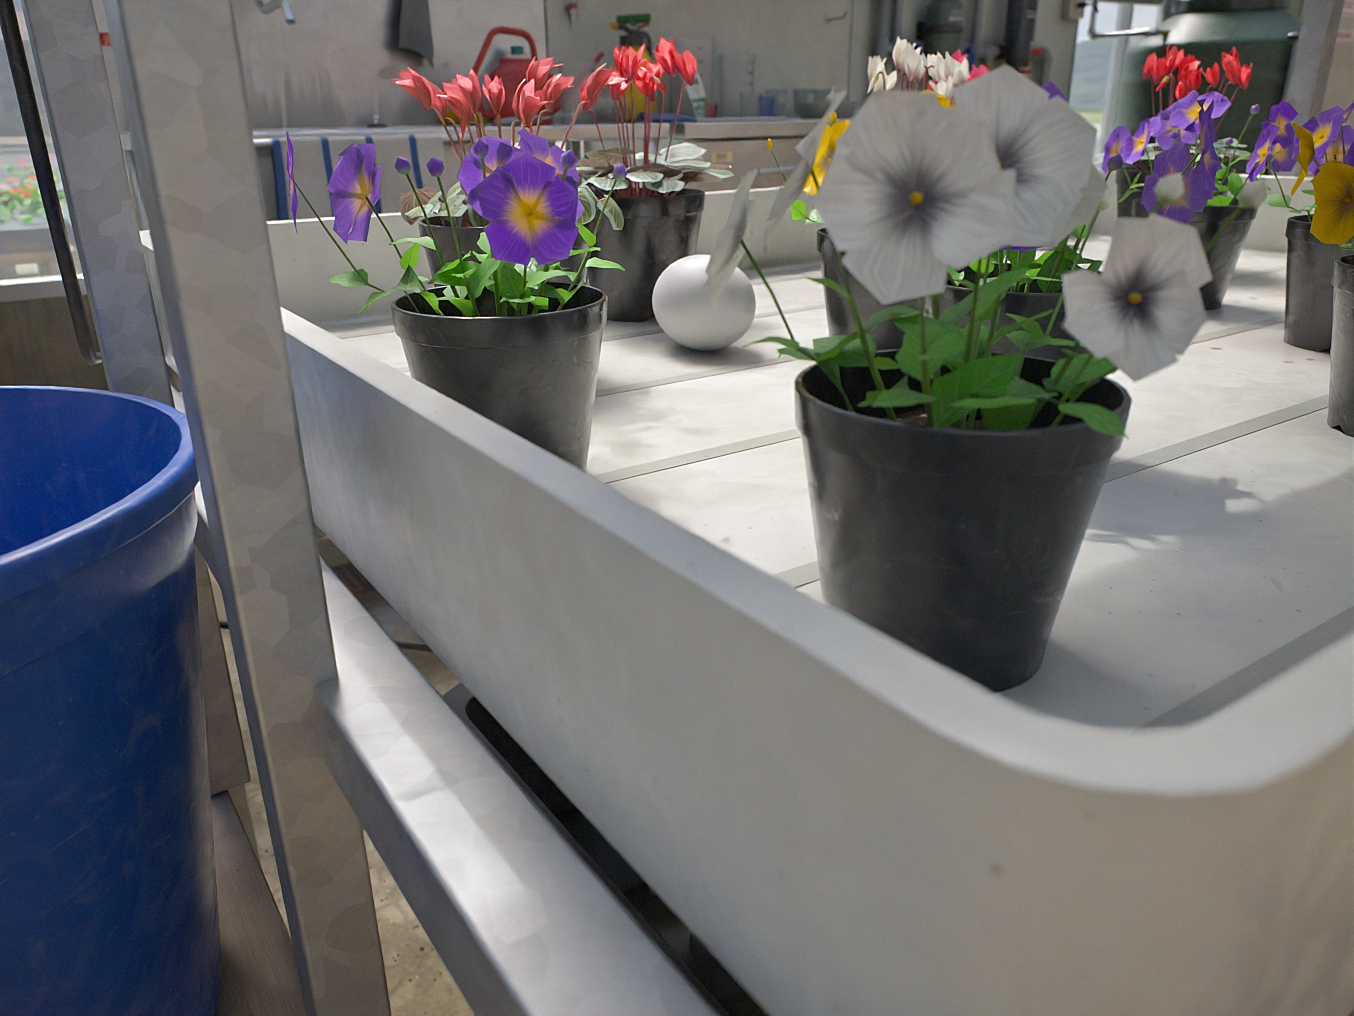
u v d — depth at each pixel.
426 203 0.621
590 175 0.777
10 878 0.308
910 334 0.252
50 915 0.324
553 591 0.220
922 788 0.132
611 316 0.785
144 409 0.428
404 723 0.292
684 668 0.179
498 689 0.270
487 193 0.343
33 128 0.448
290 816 0.322
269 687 0.304
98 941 0.345
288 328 0.370
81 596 0.304
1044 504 0.249
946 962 0.139
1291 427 0.504
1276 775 0.117
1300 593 0.333
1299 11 3.806
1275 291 0.868
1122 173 0.963
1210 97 0.756
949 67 0.734
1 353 2.245
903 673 0.138
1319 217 0.451
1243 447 0.475
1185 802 0.115
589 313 0.400
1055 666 0.292
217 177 0.255
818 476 0.274
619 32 2.685
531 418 0.402
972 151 0.200
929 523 0.252
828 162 0.587
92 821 0.330
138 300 0.483
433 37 2.426
